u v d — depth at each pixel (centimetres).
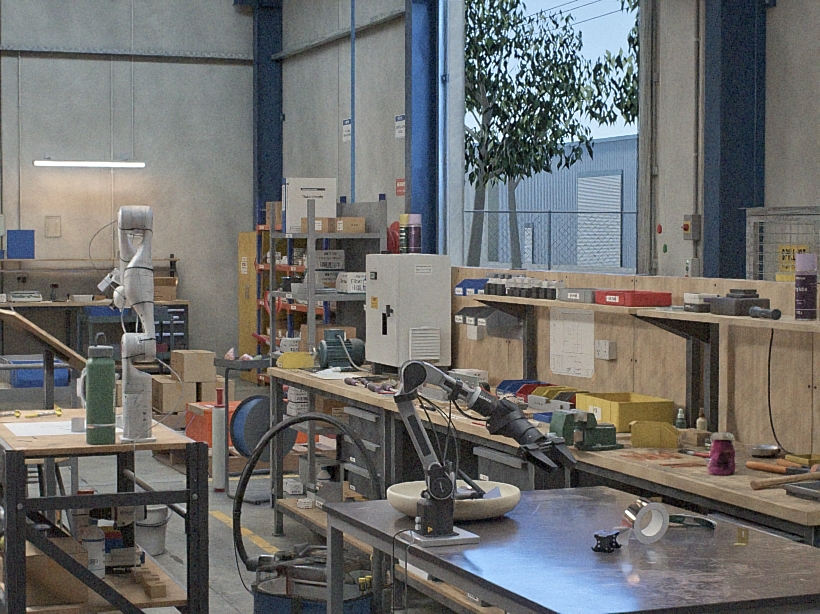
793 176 917.8
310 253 893.9
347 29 1614.8
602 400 598.8
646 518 443.0
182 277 1859.3
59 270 1792.8
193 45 1853.3
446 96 1401.4
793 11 915.5
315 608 610.0
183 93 1851.5
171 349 1554.7
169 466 1147.7
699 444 552.7
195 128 1857.8
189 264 1861.5
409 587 754.0
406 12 1405.3
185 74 1851.5
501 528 427.6
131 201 1835.8
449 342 808.3
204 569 519.0
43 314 1806.8
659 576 367.3
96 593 532.0
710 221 944.0
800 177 911.4
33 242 1779.0
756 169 950.1
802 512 422.8
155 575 540.8
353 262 962.6
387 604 615.2
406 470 726.1
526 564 380.7
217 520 930.8
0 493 615.6
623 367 651.7
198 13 1853.9
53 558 504.1
